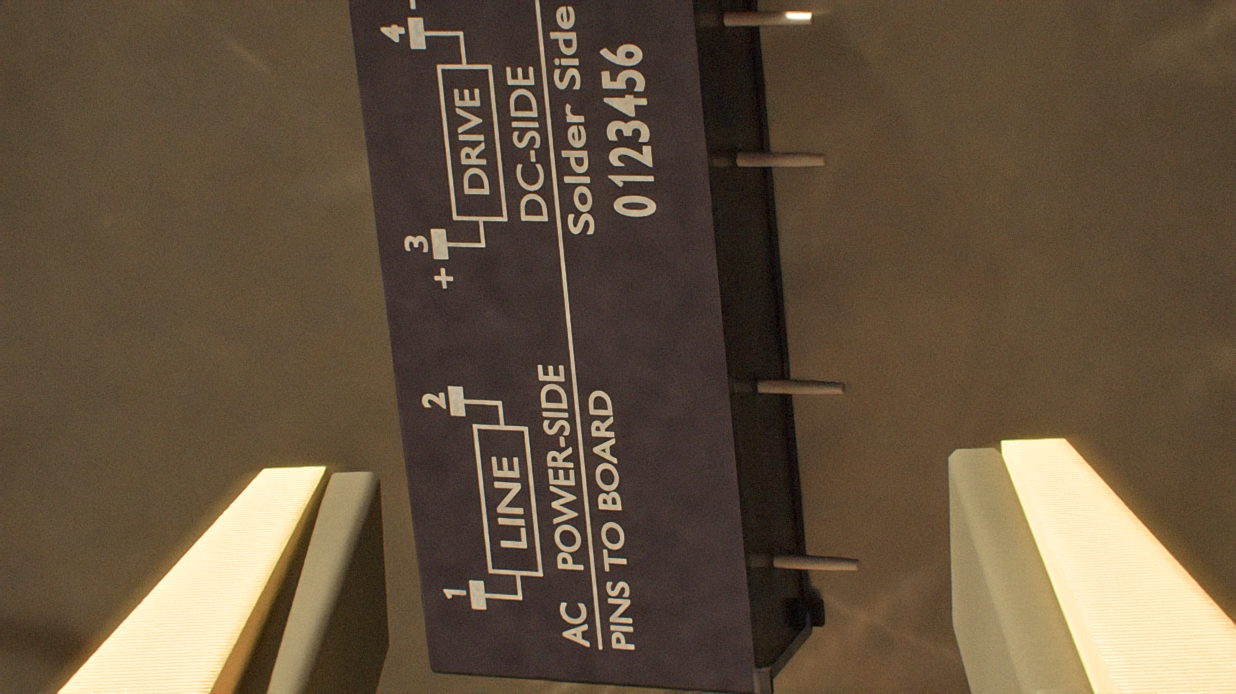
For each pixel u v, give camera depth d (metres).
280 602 0.118
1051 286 0.196
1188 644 0.104
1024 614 0.113
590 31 0.191
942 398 0.201
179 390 0.219
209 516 0.221
